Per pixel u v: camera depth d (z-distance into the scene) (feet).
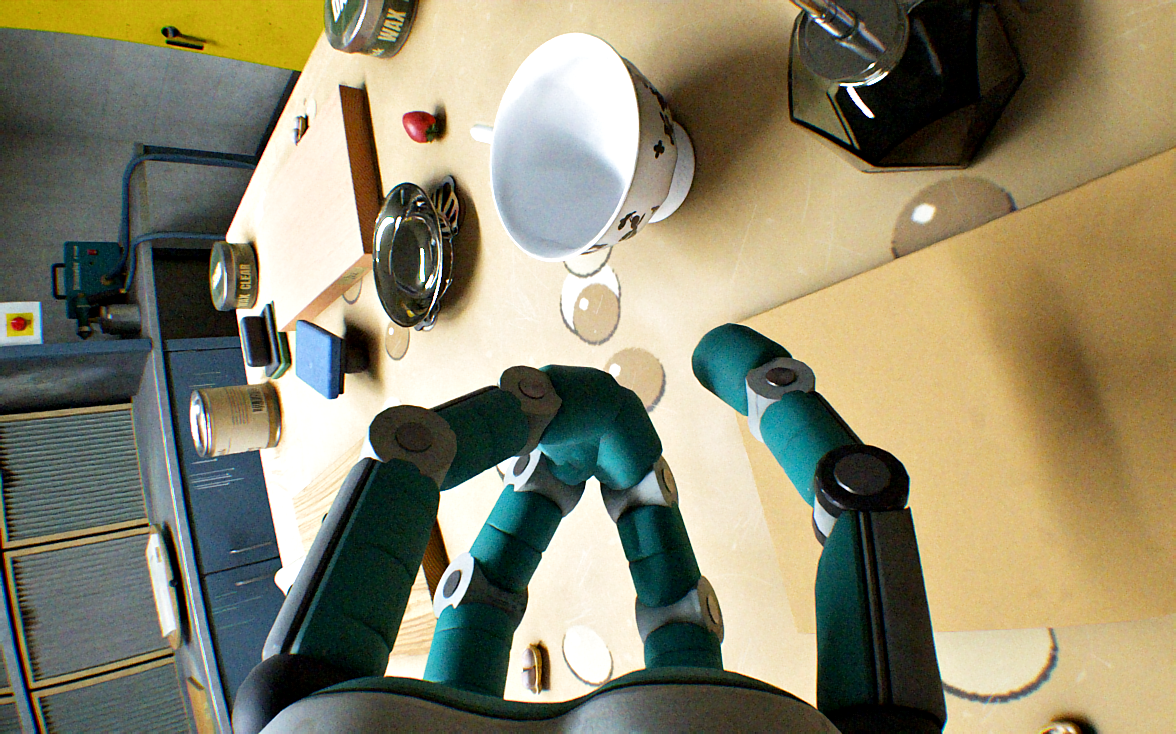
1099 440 0.582
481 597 0.476
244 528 5.997
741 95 0.925
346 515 0.333
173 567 5.869
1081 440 0.595
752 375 0.487
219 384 6.313
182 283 8.884
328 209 1.904
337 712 0.201
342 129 1.797
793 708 0.192
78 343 5.492
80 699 5.821
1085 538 0.593
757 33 0.896
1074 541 0.601
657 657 0.463
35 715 5.920
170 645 6.598
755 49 0.901
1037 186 0.653
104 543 6.524
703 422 1.018
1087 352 0.587
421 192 1.484
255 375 2.898
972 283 0.666
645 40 1.051
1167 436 0.535
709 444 1.013
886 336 0.742
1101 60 0.590
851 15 0.560
